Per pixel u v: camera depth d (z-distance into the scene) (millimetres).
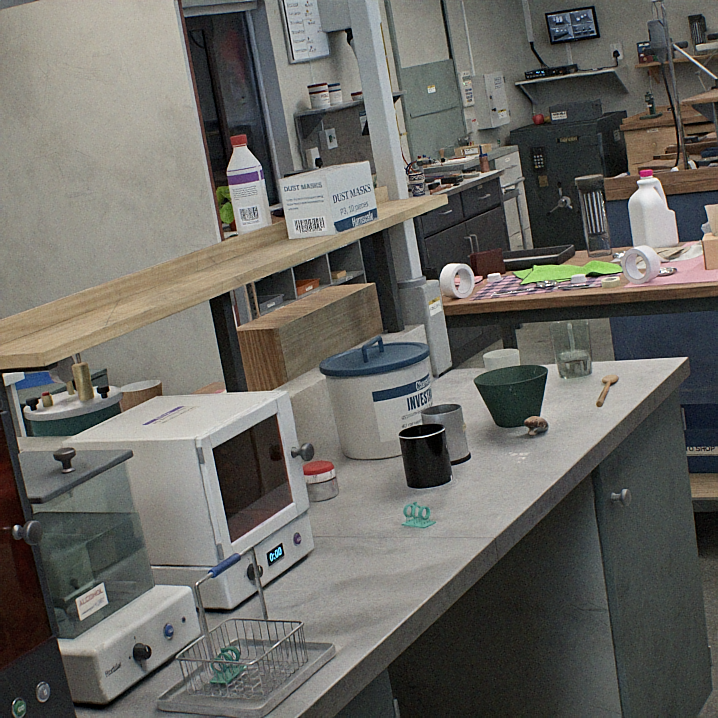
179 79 4898
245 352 3135
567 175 9653
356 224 2976
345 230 2940
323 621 2074
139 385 3426
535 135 9684
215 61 7046
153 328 5205
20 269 5420
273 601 2186
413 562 2251
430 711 3104
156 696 1906
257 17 7402
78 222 5241
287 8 7524
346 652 1950
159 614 1987
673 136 9299
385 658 1976
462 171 8958
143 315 2337
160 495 2160
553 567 2883
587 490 2808
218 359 5110
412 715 3128
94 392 2821
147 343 5234
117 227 5167
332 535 2445
